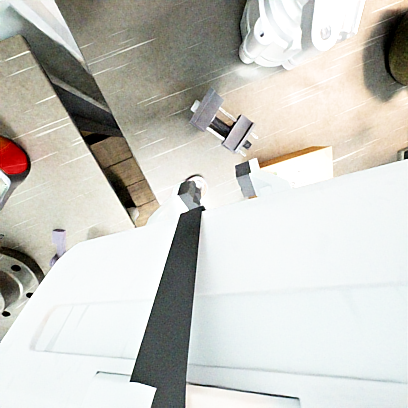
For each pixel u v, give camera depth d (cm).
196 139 22.4
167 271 5.5
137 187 90.6
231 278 5.2
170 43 19.1
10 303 26.1
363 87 23.8
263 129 23.3
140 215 95.2
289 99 22.7
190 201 12.1
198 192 13.2
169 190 23.8
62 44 28.0
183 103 21.0
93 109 39.8
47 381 5.4
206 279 5.6
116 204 27.2
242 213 6.9
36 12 21.9
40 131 22.9
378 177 5.5
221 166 23.9
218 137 21.3
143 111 20.6
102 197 26.6
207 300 5.3
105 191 26.4
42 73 21.3
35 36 27.0
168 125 21.4
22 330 7.5
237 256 5.7
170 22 18.6
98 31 17.9
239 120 20.4
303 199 6.1
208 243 6.5
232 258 5.7
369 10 21.2
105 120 44.8
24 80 21.2
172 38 19.0
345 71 22.8
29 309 8.3
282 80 21.9
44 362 5.9
